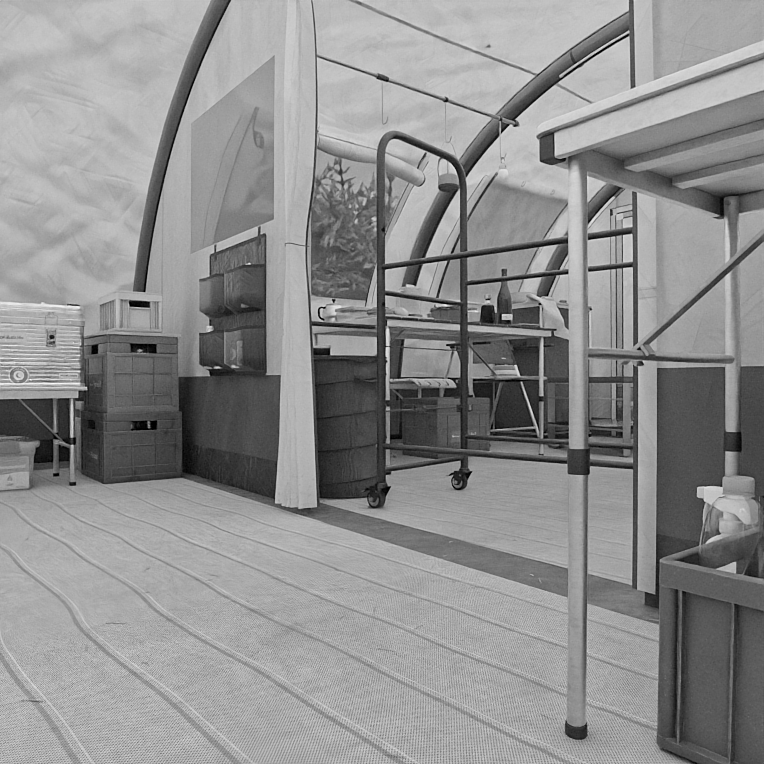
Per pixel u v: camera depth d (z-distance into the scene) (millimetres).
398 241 4424
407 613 1192
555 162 778
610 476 2897
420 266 4511
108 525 1916
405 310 3174
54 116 2925
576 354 761
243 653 1012
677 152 796
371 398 2419
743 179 936
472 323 3263
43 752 728
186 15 2791
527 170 4452
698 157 845
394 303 4656
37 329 2547
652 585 1203
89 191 3225
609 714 816
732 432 998
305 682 915
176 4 2731
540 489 2559
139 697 865
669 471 1192
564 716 816
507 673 941
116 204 3333
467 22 3145
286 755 731
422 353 4918
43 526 1895
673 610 724
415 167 3999
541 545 1684
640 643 1040
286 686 902
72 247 3311
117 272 3493
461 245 2532
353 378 2377
